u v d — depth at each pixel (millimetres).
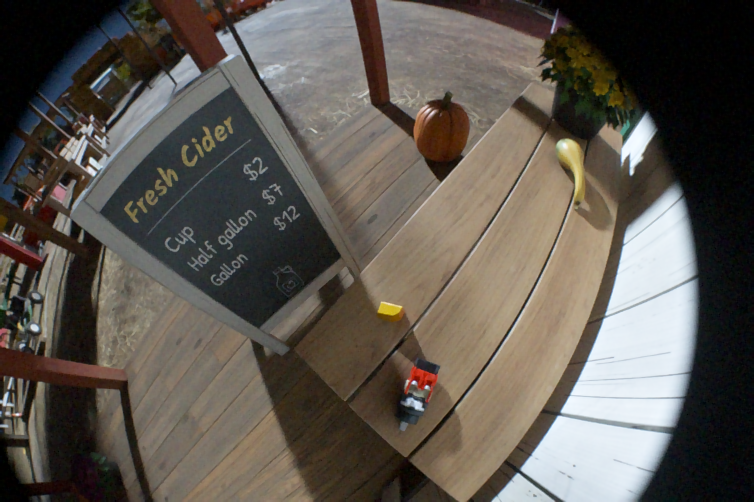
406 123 1076
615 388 166
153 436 880
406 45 1484
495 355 292
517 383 270
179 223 405
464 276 335
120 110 5796
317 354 355
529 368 271
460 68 1199
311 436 738
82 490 596
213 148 357
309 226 584
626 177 318
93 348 1217
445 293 336
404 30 1672
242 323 648
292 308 722
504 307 306
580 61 178
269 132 386
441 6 2053
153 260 408
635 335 169
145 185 324
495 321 304
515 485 225
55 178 1164
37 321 1952
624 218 296
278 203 501
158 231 388
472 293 325
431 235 368
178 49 5537
